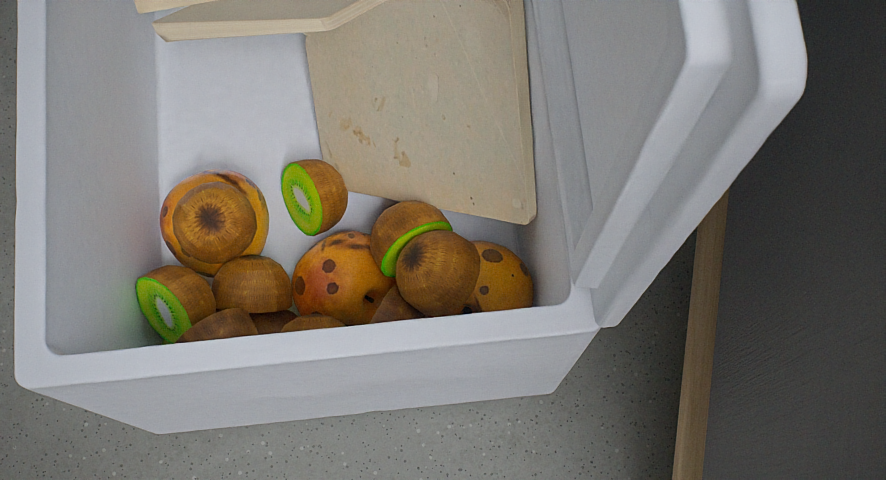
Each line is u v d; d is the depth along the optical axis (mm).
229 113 812
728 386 615
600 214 419
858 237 434
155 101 808
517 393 746
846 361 425
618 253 447
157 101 813
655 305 790
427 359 563
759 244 595
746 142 278
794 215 533
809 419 460
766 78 247
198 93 817
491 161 649
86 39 651
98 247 632
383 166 733
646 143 326
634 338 783
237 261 707
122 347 660
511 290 675
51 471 757
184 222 690
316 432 764
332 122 763
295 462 759
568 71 532
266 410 695
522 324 533
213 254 696
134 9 774
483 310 675
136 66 763
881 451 376
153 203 771
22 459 759
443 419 767
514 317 534
